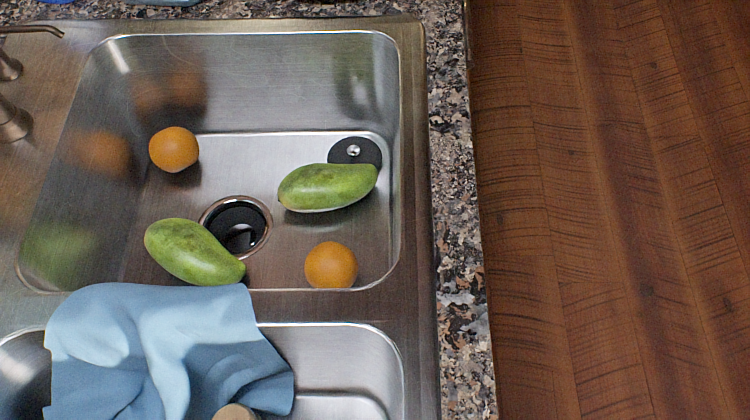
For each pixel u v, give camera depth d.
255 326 0.616
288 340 0.644
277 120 0.975
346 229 0.898
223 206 0.932
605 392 1.461
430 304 0.618
